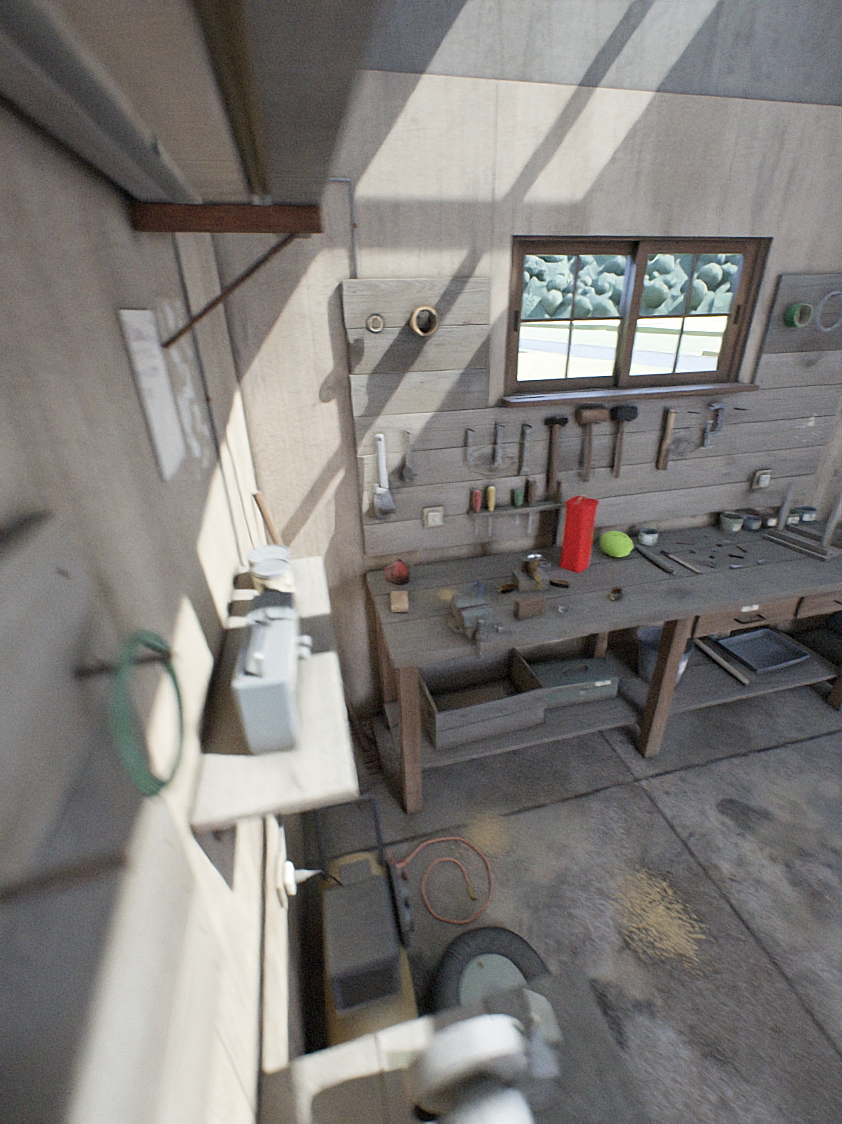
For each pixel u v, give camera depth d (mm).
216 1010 547
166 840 467
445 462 1990
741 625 1996
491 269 1745
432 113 1518
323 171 545
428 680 2308
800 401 2283
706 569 2086
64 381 428
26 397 364
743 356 2137
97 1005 314
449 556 2203
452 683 2361
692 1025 1397
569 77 1574
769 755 2224
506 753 2267
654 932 1607
